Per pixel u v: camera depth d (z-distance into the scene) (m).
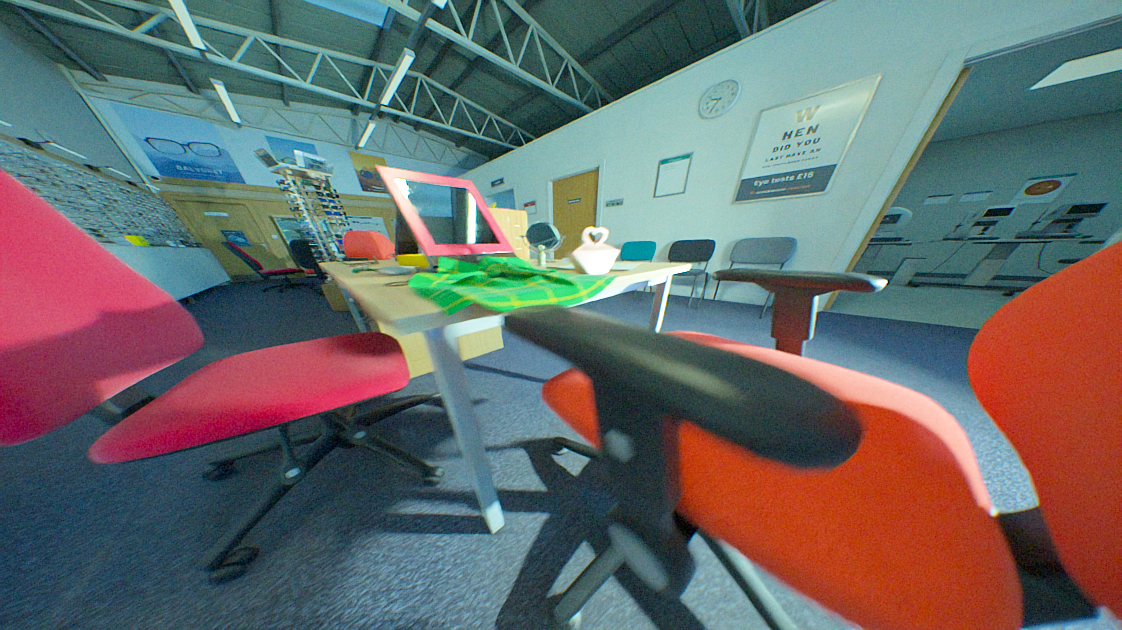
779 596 0.448
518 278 0.470
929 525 0.191
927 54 1.467
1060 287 0.238
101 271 0.500
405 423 0.915
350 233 1.827
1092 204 2.335
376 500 0.637
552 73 4.488
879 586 0.160
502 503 0.622
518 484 0.671
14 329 0.348
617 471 0.200
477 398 1.056
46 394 0.346
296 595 0.464
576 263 0.500
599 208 3.334
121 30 2.733
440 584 0.475
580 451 0.690
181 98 4.332
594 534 0.551
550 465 0.726
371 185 6.414
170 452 0.405
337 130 5.705
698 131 2.330
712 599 0.447
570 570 0.491
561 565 0.499
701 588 0.461
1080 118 2.861
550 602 0.442
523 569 0.494
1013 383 0.230
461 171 7.778
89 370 0.407
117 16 3.009
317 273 3.456
